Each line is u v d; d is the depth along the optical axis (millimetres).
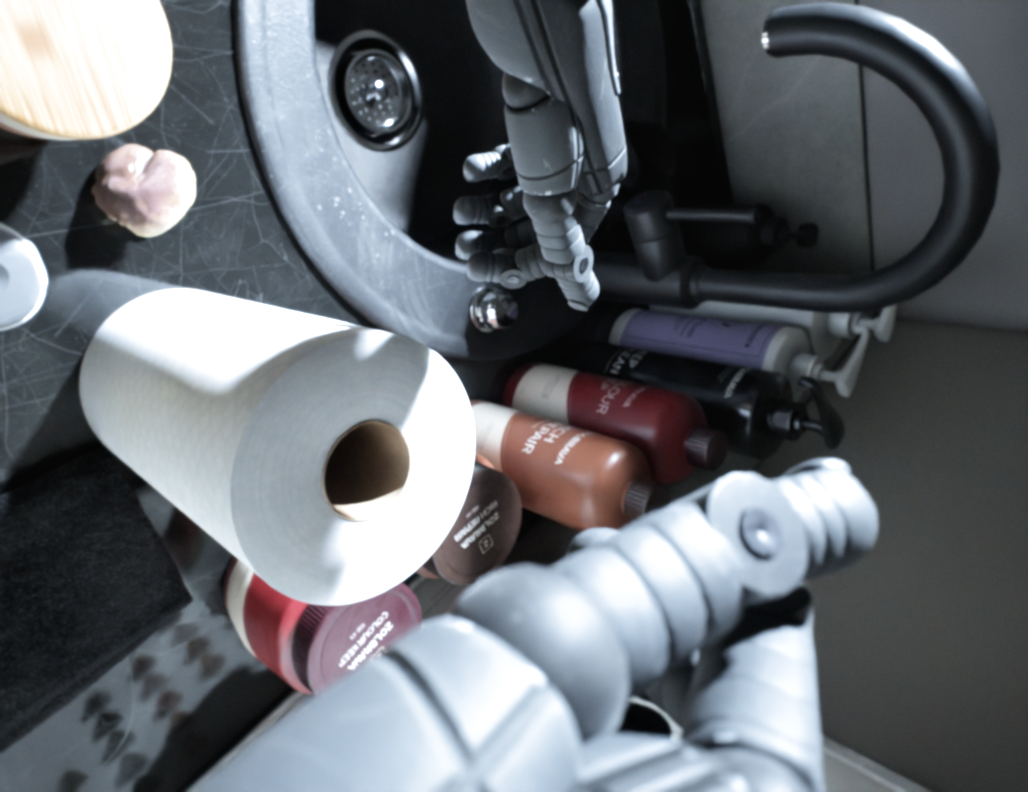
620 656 65
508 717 55
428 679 56
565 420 625
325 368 290
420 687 55
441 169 805
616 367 689
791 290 540
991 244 689
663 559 72
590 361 713
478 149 829
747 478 82
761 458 611
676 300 611
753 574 76
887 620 511
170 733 516
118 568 447
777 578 77
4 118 311
